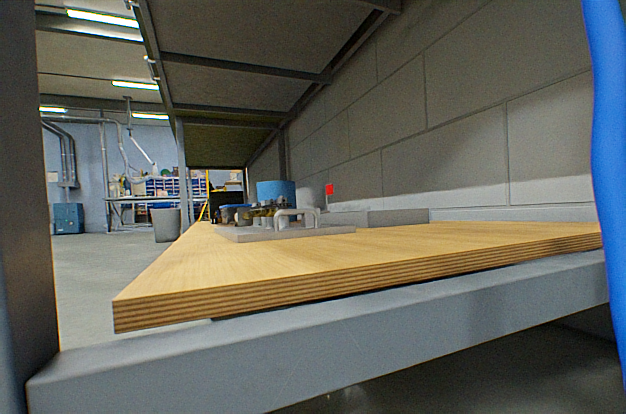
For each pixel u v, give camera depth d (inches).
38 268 4.70
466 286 7.72
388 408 13.28
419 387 14.70
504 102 23.68
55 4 149.18
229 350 5.15
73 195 318.60
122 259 72.38
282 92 47.94
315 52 36.40
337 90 50.78
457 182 28.51
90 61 204.44
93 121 270.82
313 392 5.79
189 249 14.28
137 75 227.50
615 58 3.84
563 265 9.52
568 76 19.56
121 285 42.40
